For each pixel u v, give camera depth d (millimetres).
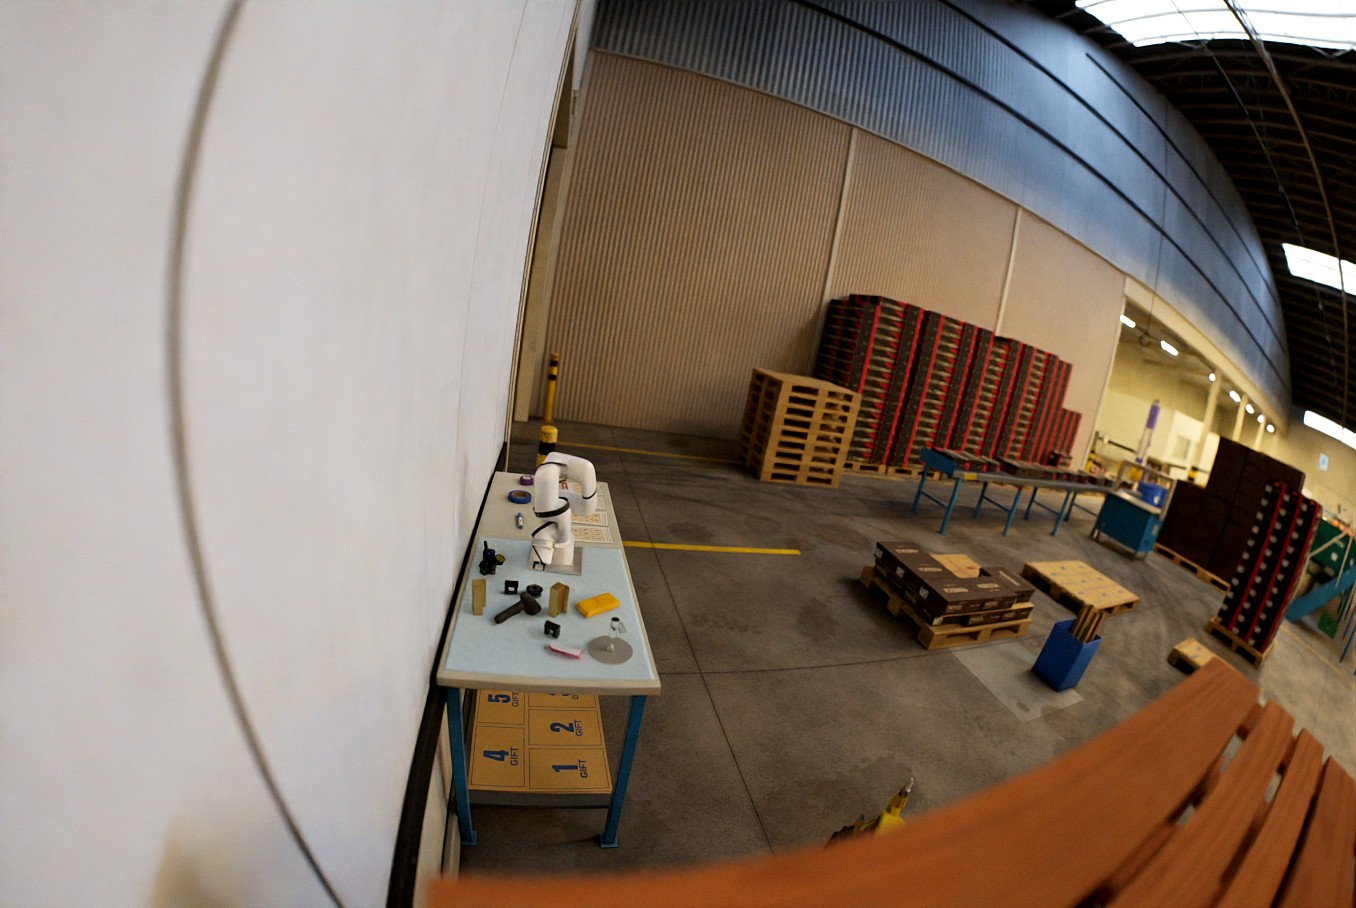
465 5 643
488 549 1726
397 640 882
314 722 471
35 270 95
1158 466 12932
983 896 231
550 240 6401
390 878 670
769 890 251
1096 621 2660
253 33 208
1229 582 4572
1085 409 10010
